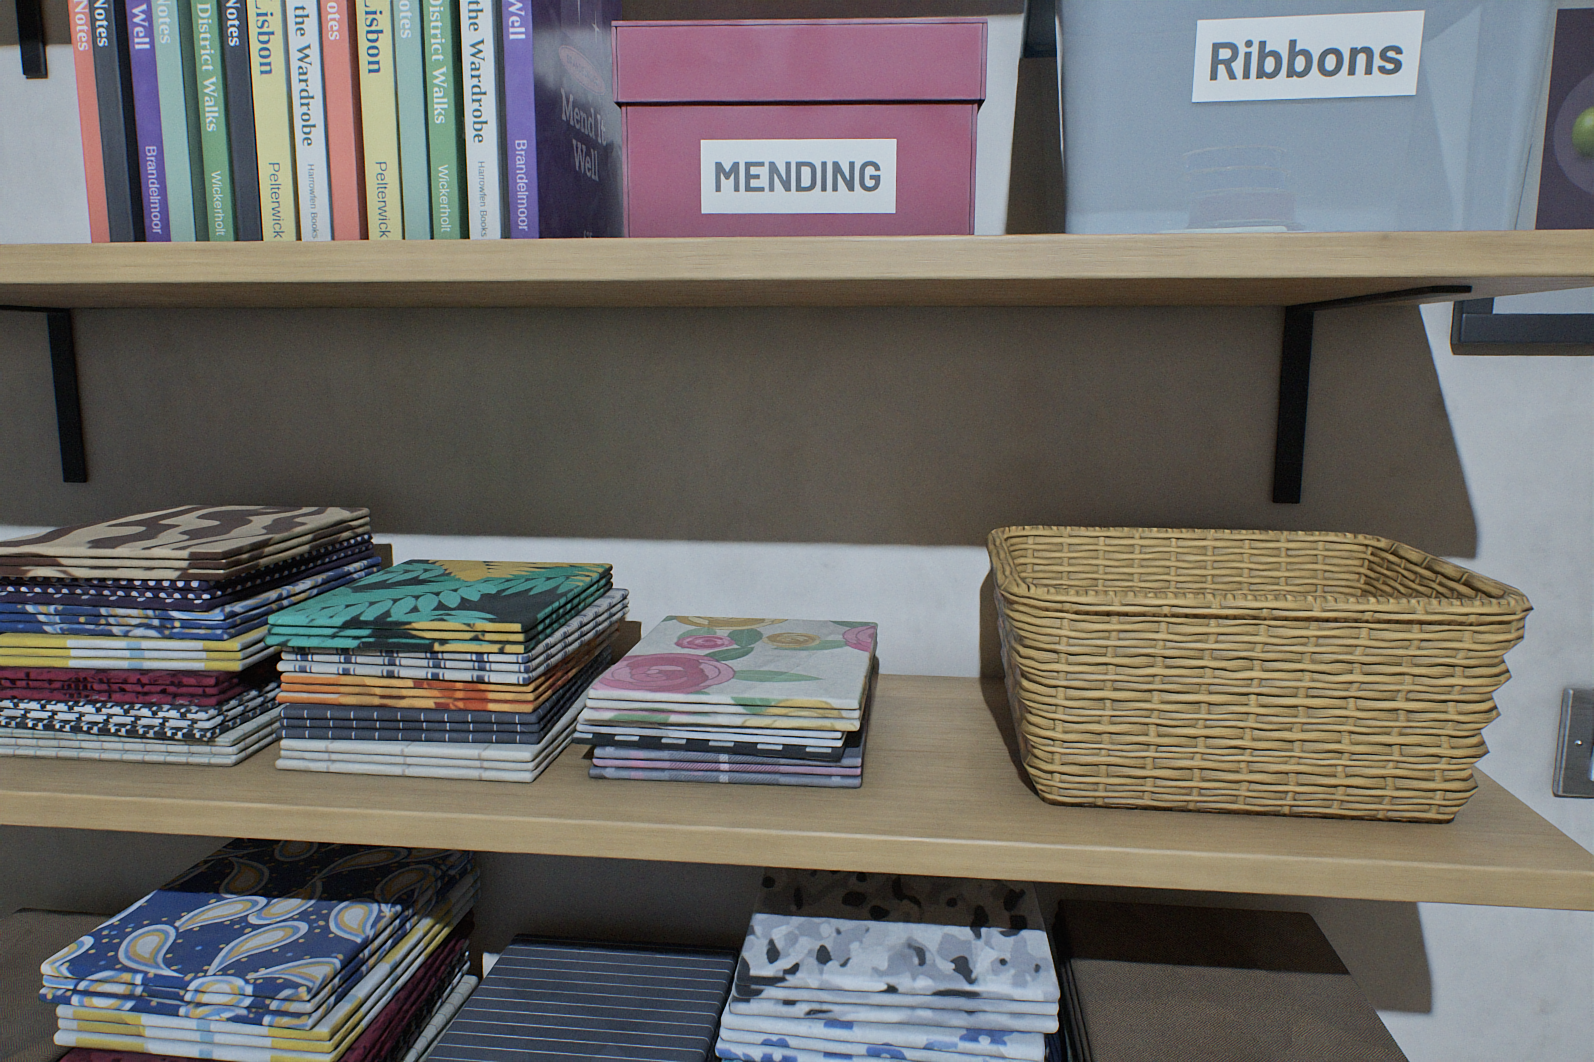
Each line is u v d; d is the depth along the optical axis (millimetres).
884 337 885
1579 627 859
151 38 649
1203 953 814
